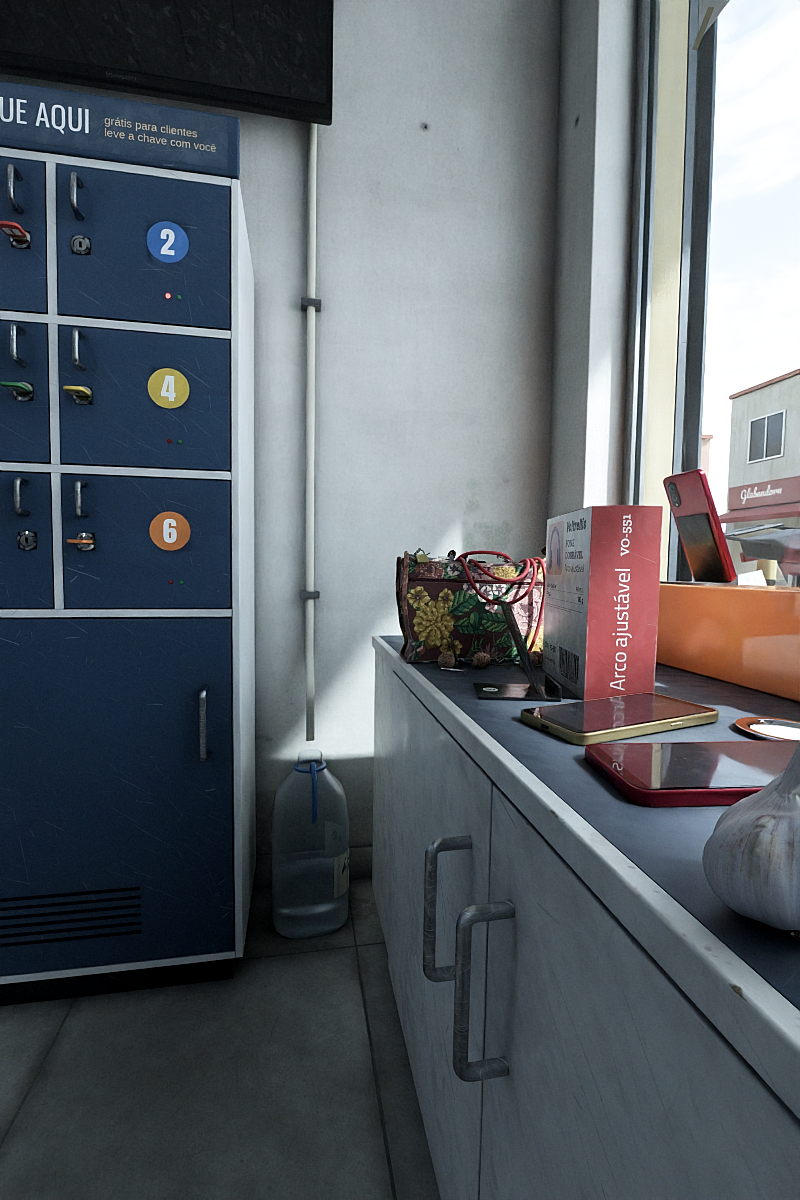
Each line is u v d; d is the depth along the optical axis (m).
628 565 0.495
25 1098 0.651
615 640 0.500
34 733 0.743
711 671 0.615
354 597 1.102
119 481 0.742
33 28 0.847
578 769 0.332
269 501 1.055
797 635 0.508
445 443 1.117
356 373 1.071
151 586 0.760
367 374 1.075
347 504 1.086
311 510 1.051
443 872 0.489
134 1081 0.677
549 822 0.279
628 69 0.983
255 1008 0.797
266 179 1.012
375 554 1.104
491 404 1.130
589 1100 0.241
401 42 1.042
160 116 0.716
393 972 0.744
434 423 1.109
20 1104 0.643
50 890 0.761
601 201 0.990
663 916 0.192
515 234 1.115
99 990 0.814
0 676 0.729
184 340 0.745
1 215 0.690
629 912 0.211
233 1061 0.709
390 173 1.056
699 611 0.634
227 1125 0.626
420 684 0.575
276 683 1.083
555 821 0.272
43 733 0.745
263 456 1.047
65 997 0.804
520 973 0.318
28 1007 0.787
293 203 1.025
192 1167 0.579
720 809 0.278
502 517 1.153
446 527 1.130
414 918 0.610
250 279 0.930
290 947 0.928
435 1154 0.513
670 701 0.466
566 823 0.263
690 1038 0.179
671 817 0.269
